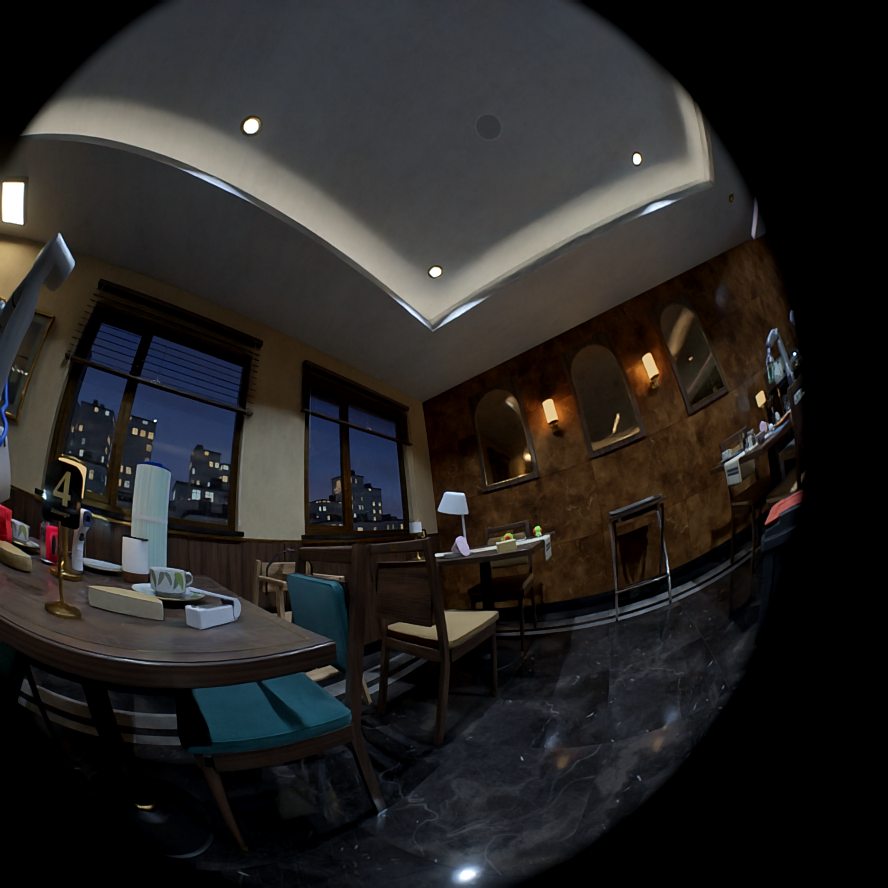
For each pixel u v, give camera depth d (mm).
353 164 1229
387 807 354
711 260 765
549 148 957
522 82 608
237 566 1408
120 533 960
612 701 457
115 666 119
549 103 668
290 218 1374
